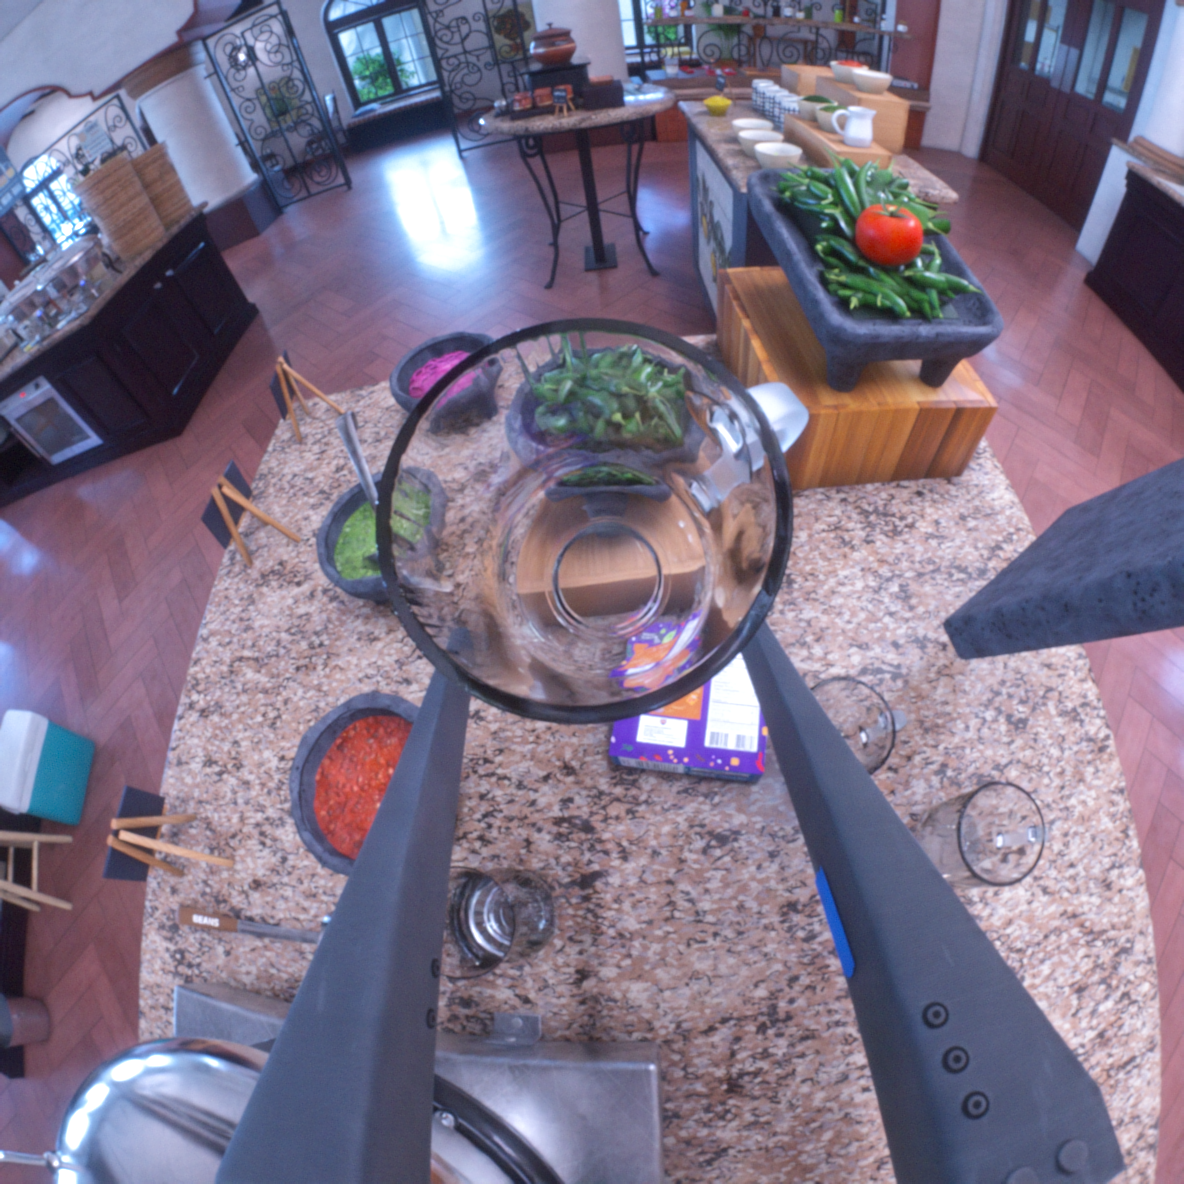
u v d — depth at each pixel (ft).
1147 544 0.662
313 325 9.239
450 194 12.161
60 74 6.793
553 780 1.555
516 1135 0.880
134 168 5.917
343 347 8.519
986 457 1.953
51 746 4.431
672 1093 1.071
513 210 10.745
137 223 6.212
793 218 1.646
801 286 1.479
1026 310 7.188
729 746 1.423
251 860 1.499
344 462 2.378
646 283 8.200
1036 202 9.931
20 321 5.428
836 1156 0.901
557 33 5.533
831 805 0.255
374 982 0.200
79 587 6.658
